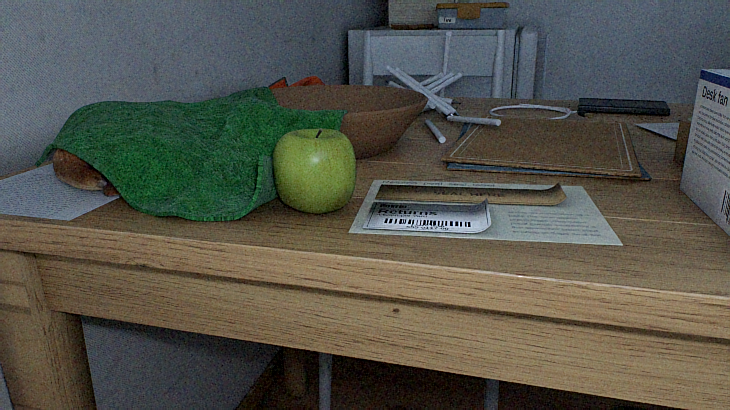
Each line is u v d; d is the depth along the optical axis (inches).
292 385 54.68
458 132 32.00
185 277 20.69
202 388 44.20
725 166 17.65
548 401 53.79
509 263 15.51
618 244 16.55
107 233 18.28
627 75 82.93
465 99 43.56
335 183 18.79
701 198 19.40
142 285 21.39
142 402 36.95
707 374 16.46
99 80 31.00
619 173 22.65
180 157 21.59
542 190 21.34
